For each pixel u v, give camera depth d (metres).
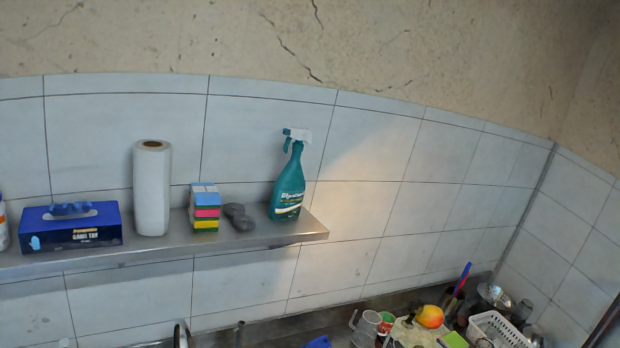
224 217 1.091
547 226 1.950
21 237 0.771
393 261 1.729
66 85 0.756
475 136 1.470
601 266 1.682
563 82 1.527
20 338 1.089
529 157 1.754
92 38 0.721
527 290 2.131
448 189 1.599
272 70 0.963
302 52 0.963
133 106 0.861
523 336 1.824
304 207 1.240
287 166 1.048
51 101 0.760
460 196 1.670
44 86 0.732
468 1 1.047
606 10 1.349
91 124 0.839
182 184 1.052
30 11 0.619
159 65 0.831
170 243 0.937
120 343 1.296
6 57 0.652
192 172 1.044
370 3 0.940
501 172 1.712
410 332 1.846
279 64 0.960
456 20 1.081
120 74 0.799
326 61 1.009
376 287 1.792
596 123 1.552
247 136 1.050
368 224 1.501
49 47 0.688
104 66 0.774
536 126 1.633
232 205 1.110
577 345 1.860
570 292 1.874
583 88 1.562
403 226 1.609
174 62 0.842
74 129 0.826
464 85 1.278
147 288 1.211
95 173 0.918
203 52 0.857
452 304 1.913
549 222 1.935
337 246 1.497
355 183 1.339
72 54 0.722
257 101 0.997
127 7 0.712
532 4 1.152
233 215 1.081
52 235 0.802
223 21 0.827
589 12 1.308
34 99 0.738
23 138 0.777
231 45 0.874
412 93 1.205
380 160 1.324
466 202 1.721
